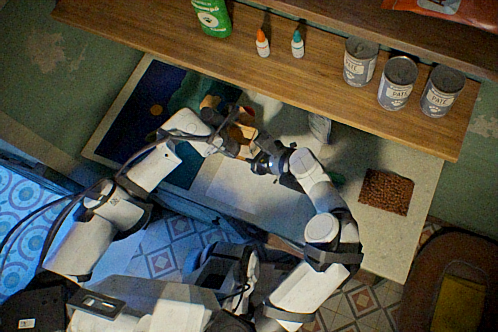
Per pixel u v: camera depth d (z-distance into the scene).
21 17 1.046
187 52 1.016
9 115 1.114
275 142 1.184
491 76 0.639
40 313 0.780
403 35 0.650
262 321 0.775
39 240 2.061
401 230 1.319
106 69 1.401
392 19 0.660
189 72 1.507
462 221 1.924
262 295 1.818
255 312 0.794
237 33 1.036
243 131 1.286
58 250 0.861
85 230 0.889
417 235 1.314
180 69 1.511
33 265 2.020
